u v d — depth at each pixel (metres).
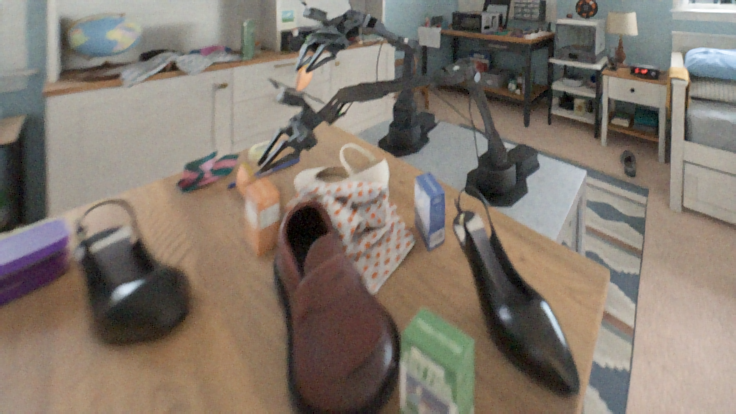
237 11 1.868
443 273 0.445
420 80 0.790
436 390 0.266
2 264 0.387
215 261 0.458
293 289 0.366
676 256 1.262
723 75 1.667
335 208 0.458
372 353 0.313
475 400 0.306
